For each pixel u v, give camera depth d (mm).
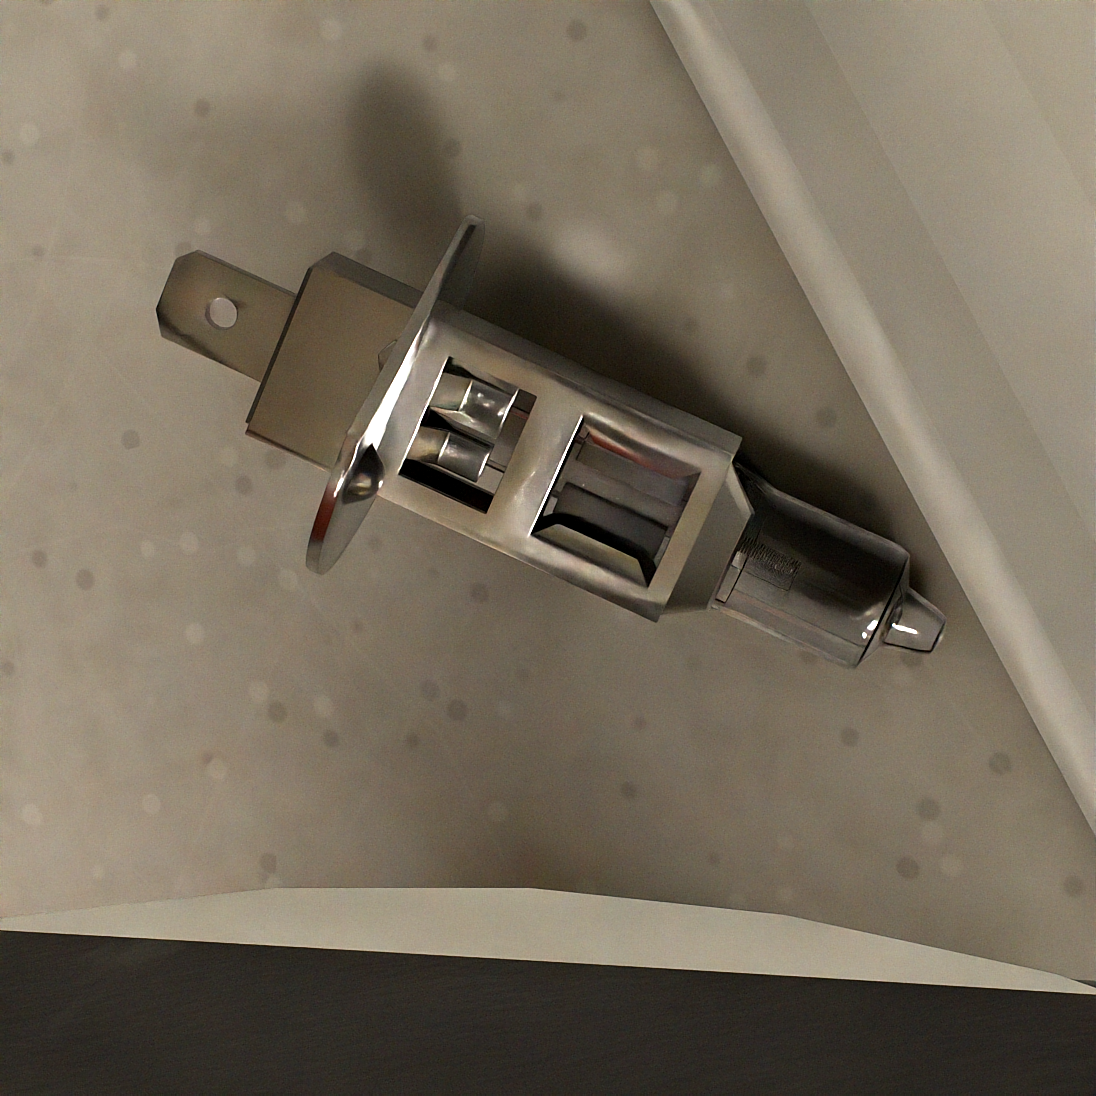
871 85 182
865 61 183
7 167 215
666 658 201
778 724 199
